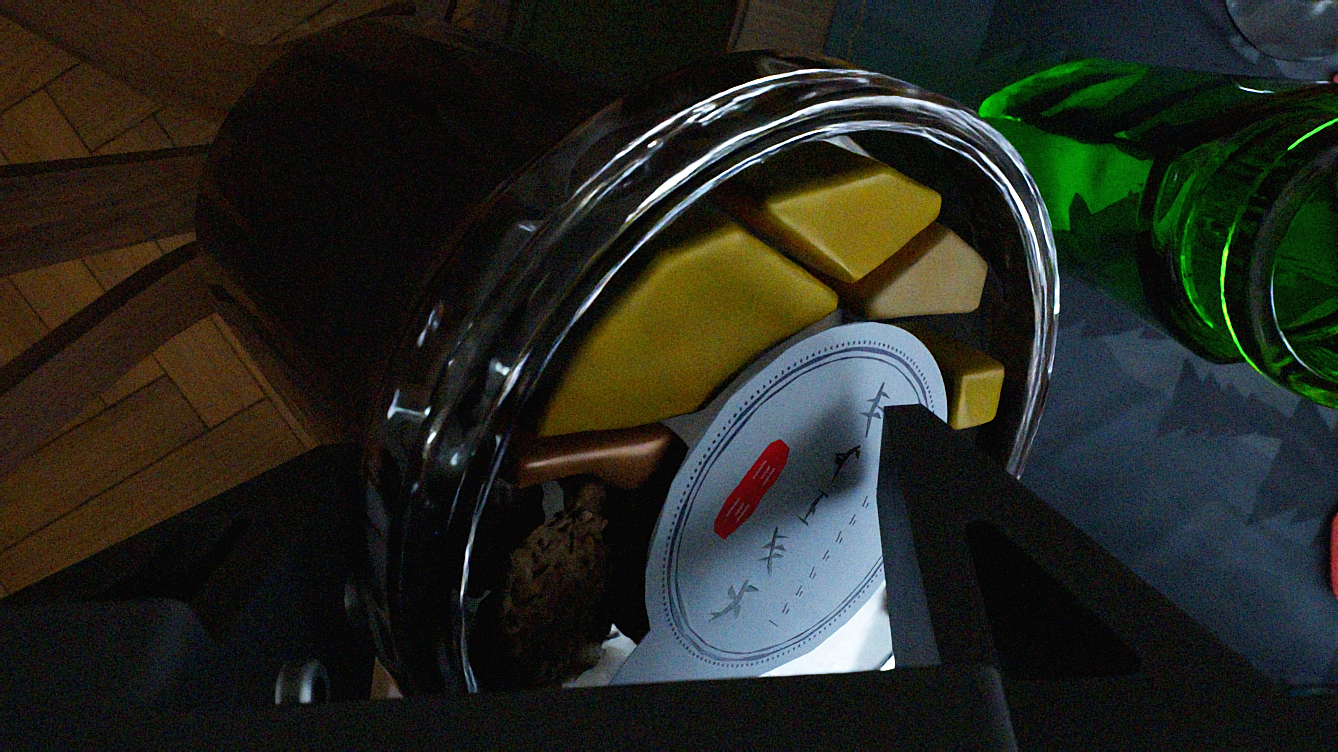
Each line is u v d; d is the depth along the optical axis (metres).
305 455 0.127
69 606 0.085
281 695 0.101
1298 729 0.098
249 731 0.077
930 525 0.116
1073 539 0.113
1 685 0.081
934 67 0.398
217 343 1.174
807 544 0.137
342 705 0.078
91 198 0.325
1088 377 0.433
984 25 0.395
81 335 0.341
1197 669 0.102
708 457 0.120
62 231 0.316
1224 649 0.104
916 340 0.134
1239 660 0.103
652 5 0.646
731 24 0.394
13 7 0.271
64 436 1.191
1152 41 0.400
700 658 0.133
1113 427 0.440
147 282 0.371
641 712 0.076
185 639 0.085
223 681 0.091
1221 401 0.439
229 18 1.088
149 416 1.191
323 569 0.115
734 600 0.133
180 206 0.372
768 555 0.134
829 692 0.076
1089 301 0.425
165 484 1.212
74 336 0.340
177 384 1.183
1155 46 0.401
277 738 0.077
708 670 0.135
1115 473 0.445
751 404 0.121
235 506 0.115
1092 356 0.431
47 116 1.103
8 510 1.210
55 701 0.080
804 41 0.394
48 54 1.087
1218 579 0.461
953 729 0.074
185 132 1.115
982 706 0.075
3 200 0.289
